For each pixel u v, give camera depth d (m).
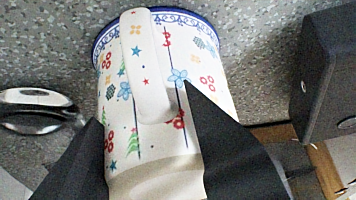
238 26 0.205
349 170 0.553
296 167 0.484
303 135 0.268
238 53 0.229
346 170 0.550
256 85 0.271
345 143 0.425
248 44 0.222
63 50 0.198
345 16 0.181
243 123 0.332
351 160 0.501
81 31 0.187
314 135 0.266
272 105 0.307
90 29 0.187
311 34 0.187
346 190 0.702
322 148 0.427
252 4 0.191
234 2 0.187
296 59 0.230
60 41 0.191
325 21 0.182
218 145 0.102
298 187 0.600
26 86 0.222
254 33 0.213
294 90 0.258
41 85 0.224
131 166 0.138
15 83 0.217
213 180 0.084
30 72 0.210
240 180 0.081
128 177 0.141
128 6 0.177
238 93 0.277
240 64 0.241
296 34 0.222
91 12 0.176
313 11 0.205
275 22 0.208
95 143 0.150
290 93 0.293
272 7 0.196
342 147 0.437
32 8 0.168
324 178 0.573
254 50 0.229
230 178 0.082
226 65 0.239
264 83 0.270
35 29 0.180
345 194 0.768
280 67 0.253
